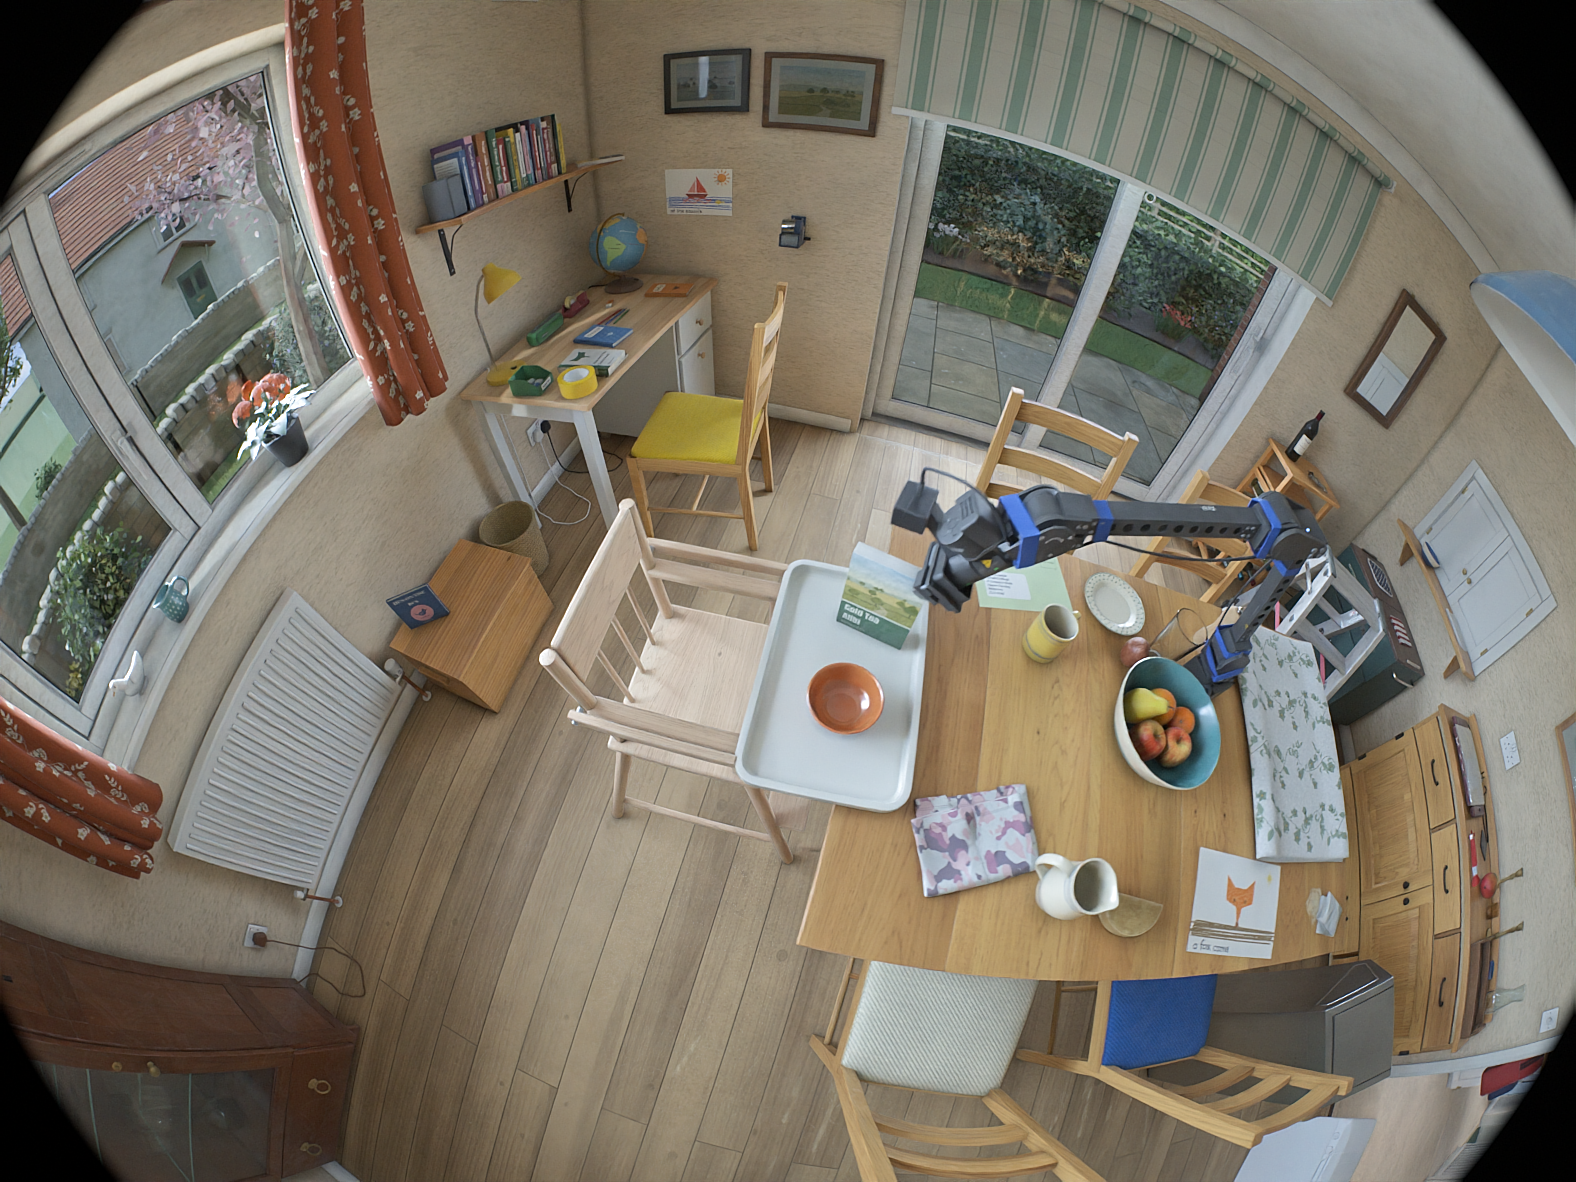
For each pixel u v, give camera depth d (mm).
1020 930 633
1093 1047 732
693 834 1382
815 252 1714
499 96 877
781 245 1622
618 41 1002
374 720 1261
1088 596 982
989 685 873
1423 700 1024
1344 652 1407
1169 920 616
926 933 636
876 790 748
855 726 788
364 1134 586
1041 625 850
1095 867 603
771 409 2432
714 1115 905
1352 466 1398
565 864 1292
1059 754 800
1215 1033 709
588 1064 956
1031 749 806
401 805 1308
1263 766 738
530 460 1938
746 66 1080
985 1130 519
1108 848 702
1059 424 1141
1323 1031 382
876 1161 387
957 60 909
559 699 1585
